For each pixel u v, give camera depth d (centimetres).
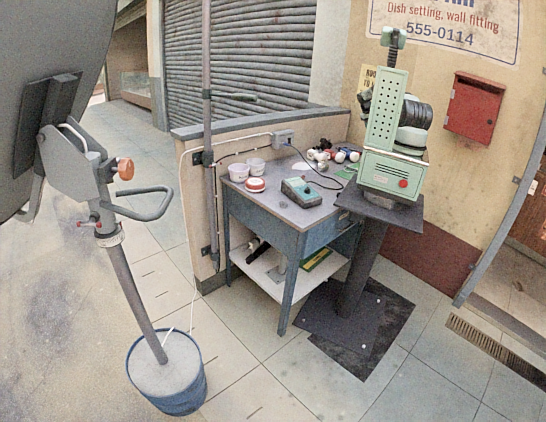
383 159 93.7
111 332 132.1
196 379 88.3
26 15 22.1
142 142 408.5
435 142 142.4
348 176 136.4
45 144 41.1
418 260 177.0
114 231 55.9
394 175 94.1
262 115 141.2
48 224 210.9
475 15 92.1
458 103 114.4
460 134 119.7
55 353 112.6
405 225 94.0
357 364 125.4
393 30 70.6
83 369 109.4
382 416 100.0
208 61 90.1
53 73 36.3
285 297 122.5
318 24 170.2
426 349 130.2
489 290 166.1
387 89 81.4
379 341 137.1
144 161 340.2
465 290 146.9
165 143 403.9
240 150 130.8
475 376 109.5
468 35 101.2
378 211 101.5
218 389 112.8
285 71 221.9
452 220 148.9
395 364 124.0
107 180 47.4
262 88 250.7
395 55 74.9
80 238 198.9
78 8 32.6
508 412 82.9
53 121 40.0
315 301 161.1
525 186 102.1
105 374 110.1
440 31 112.5
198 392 94.8
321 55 180.0
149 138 426.5
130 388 106.7
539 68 76.7
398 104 81.7
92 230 209.3
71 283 157.7
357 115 178.0
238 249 160.0
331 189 122.9
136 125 503.0
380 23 137.3
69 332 126.2
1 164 34.5
